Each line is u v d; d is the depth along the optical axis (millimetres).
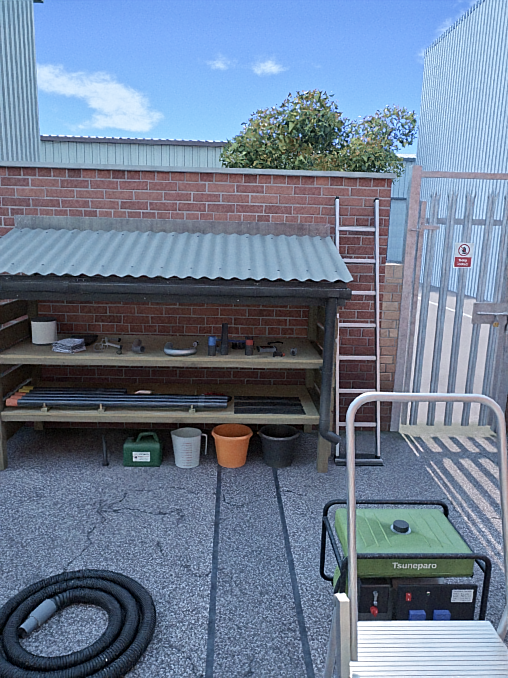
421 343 4357
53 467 3664
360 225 4149
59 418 3544
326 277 3357
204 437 4267
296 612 2329
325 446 3654
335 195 4095
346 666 1201
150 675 1979
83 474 3573
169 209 4067
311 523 3046
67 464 3716
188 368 4328
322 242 3989
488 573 2051
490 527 3055
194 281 3330
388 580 2223
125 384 4227
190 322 4251
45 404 3552
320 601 2402
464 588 2082
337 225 4018
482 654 1278
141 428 4421
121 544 2794
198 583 2502
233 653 2093
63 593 2322
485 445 4260
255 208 4091
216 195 4060
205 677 1977
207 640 2156
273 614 2313
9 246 3672
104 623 2233
